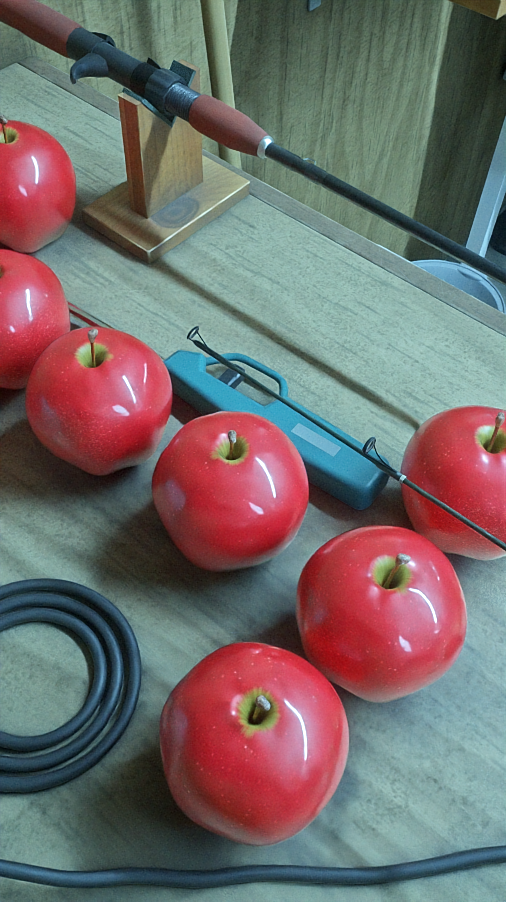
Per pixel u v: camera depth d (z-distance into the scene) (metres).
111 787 0.402
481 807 0.400
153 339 0.573
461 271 1.536
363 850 0.388
